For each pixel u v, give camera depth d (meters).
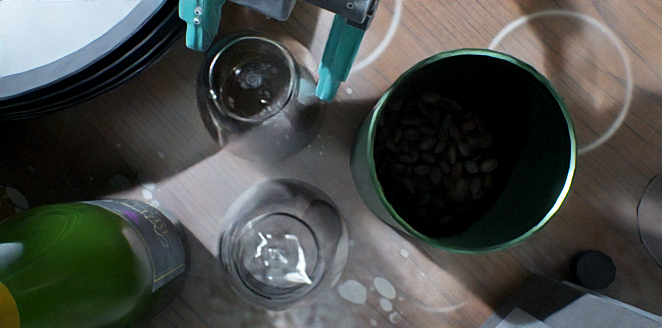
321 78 0.350
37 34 0.391
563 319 0.358
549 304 0.386
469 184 0.435
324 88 0.356
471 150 0.441
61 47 0.391
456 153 0.439
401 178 0.439
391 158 0.437
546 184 0.336
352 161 0.433
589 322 0.334
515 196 0.376
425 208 0.438
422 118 0.436
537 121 0.348
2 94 0.372
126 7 0.392
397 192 0.435
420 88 0.421
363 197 0.421
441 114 0.440
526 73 0.318
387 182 0.436
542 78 0.313
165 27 0.425
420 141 0.435
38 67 0.390
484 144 0.432
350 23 0.307
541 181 0.345
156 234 0.382
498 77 0.347
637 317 0.305
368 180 0.328
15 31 0.391
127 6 0.392
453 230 0.409
